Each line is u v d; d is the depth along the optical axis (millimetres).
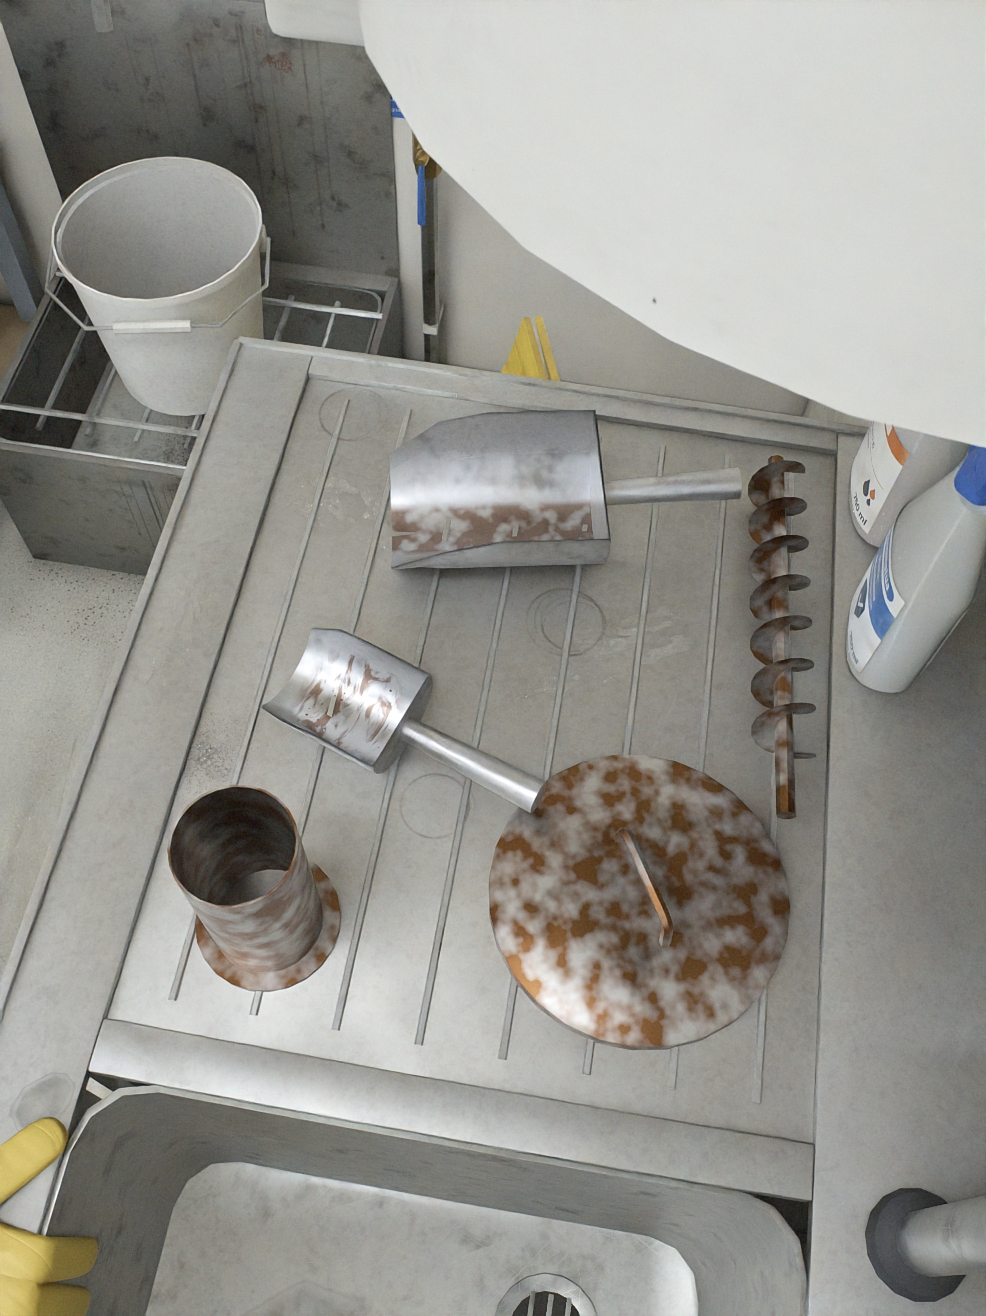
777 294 277
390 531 979
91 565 1980
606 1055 781
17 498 1836
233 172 1780
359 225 1831
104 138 1762
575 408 1040
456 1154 772
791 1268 730
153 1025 782
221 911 676
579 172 287
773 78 235
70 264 1615
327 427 1030
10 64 1679
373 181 1754
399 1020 789
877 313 267
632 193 280
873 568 877
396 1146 785
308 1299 946
